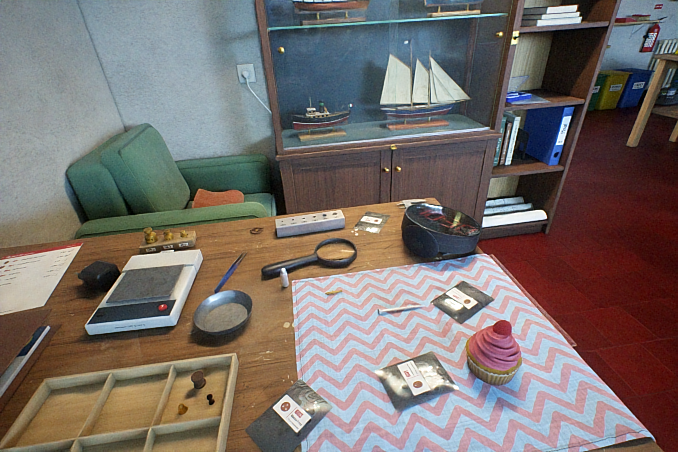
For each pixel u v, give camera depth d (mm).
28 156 1144
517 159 2075
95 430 403
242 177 1871
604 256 1943
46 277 666
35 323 513
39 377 474
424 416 400
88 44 1585
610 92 4463
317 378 448
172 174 1644
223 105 1841
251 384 447
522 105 1727
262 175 1889
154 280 593
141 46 1656
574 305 1638
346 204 1803
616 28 4449
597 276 1804
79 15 1544
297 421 394
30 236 1110
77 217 1351
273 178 2088
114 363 487
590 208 2403
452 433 382
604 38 1618
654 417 1186
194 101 1810
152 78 1729
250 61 1757
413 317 530
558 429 381
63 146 1322
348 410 410
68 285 643
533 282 1788
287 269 637
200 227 803
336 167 1691
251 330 526
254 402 426
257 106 1869
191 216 1324
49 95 1282
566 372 435
